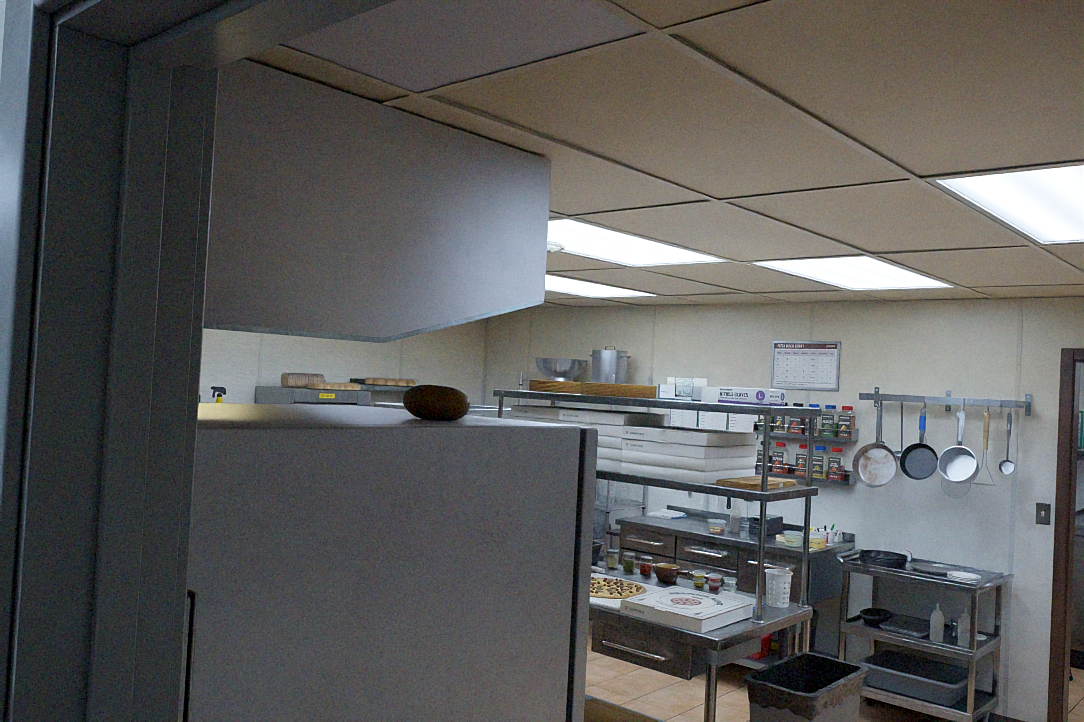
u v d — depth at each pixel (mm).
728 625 3408
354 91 1919
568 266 4658
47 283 677
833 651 5585
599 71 1730
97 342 705
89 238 699
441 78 1800
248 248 1742
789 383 5866
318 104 1853
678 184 2651
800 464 5700
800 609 3720
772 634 5449
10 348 668
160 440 744
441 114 2053
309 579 1157
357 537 1212
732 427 6123
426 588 1305
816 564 5154
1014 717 4900
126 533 713
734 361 6150
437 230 2101
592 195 2862
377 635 1240
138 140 713
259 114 1753
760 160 2330
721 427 6179
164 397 746
